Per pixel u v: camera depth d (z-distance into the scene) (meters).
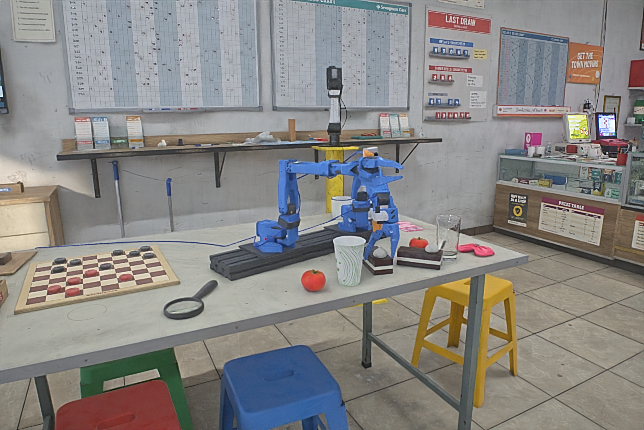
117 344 0.771
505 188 4.047
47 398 1.362
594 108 4.632
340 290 1.013
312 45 3.025
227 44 2.760
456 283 1.798
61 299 0.942
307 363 1.223
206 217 2.937
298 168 1.065
